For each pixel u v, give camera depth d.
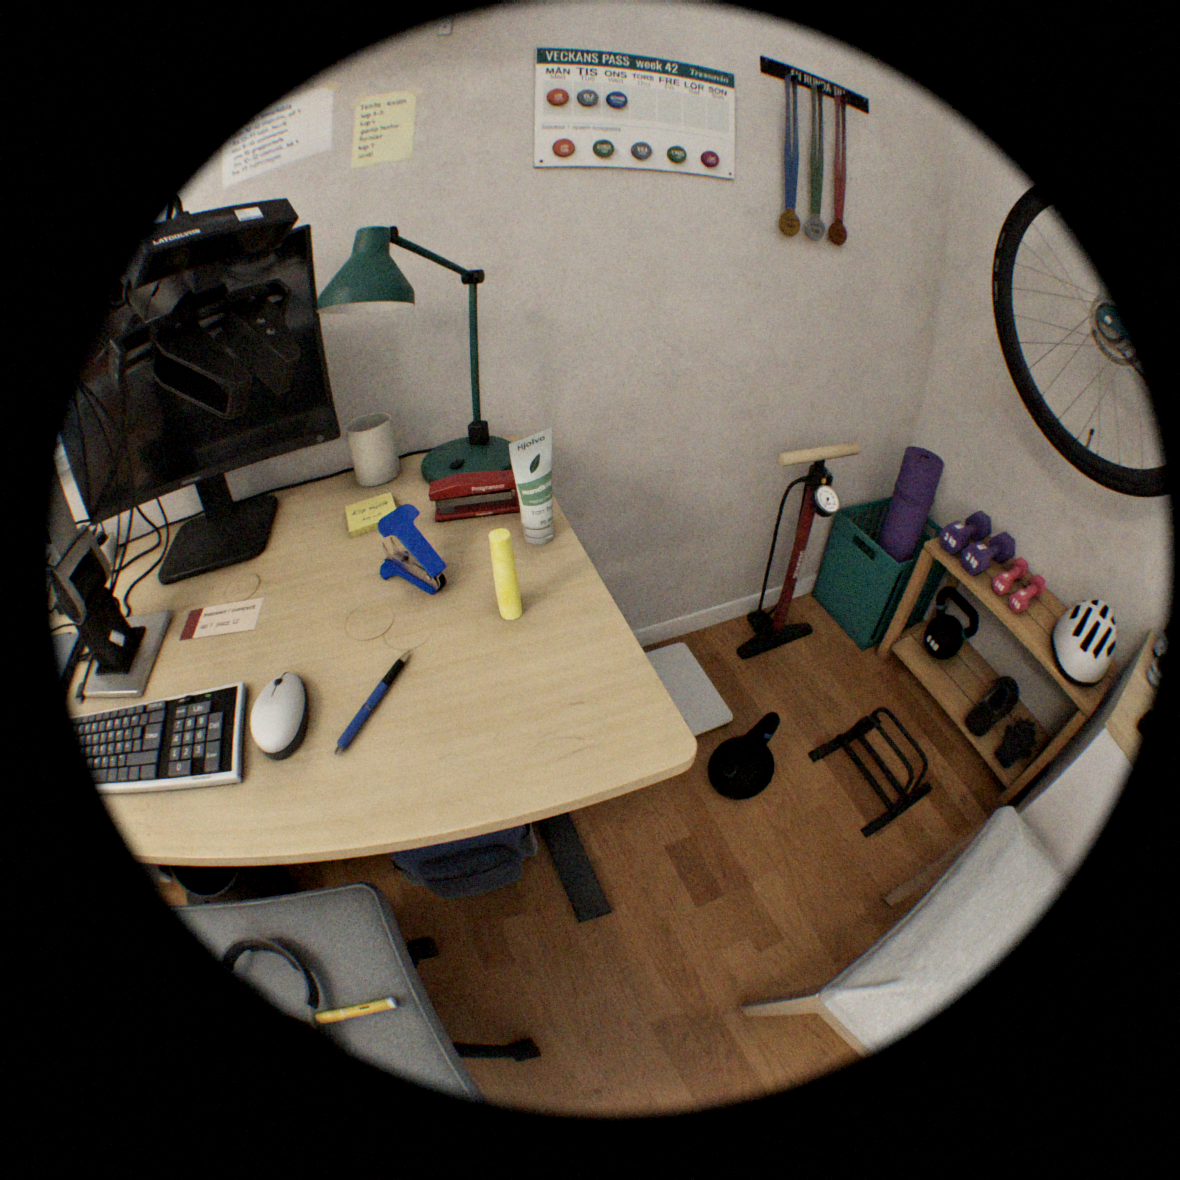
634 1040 0.625
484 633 0.529
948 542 1.135
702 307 0.957
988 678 1.224
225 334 0.233
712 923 0.847
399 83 0.483
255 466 0.793
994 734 1.063
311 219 0.586
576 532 1.176
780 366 1.109
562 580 0.597
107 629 0.389
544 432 0.593
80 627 0.363
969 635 1.186
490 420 0.946
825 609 1.596
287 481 0.840
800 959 0.748
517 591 0.529
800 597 1.651
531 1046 0.579
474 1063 0.552
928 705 1.263
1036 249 0.743
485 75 0.528
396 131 0.546
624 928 0.846
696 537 1.326
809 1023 0.611
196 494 0.757
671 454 1.147
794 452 1.093
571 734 0.435
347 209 0.605
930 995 0.318
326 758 0.393
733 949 0.791
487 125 0.599
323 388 0.605
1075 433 0.845
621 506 1.181
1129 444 0.674
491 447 0.821
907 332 1.180
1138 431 0.634
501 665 0.496
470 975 0.733
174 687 0.425
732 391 1.105
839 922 0.805
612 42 0.538
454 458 0.790
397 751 0.409
